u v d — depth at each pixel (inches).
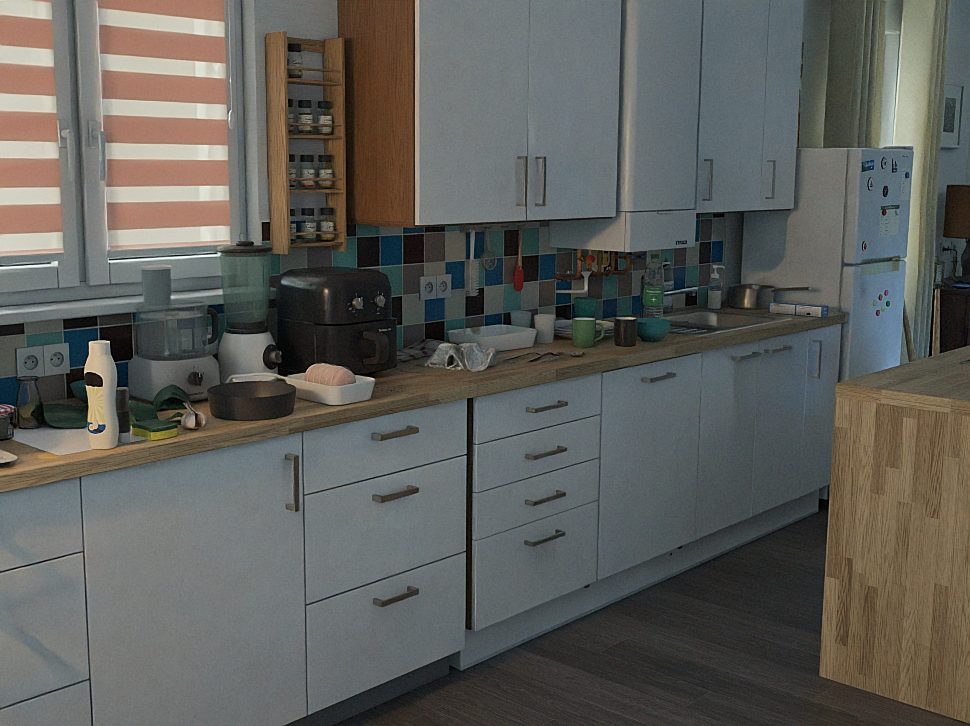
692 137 175.80
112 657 102.78
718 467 175.59
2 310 115.53
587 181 160.29
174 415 111.44
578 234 172.92
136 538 103.17
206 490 108.04
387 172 139.97
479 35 141.54
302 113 137.96
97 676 101.90
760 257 211.50
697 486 171.95
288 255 141.27
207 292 132.98
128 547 102.68
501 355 152.34
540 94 151.02
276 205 137.34
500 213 148.02
